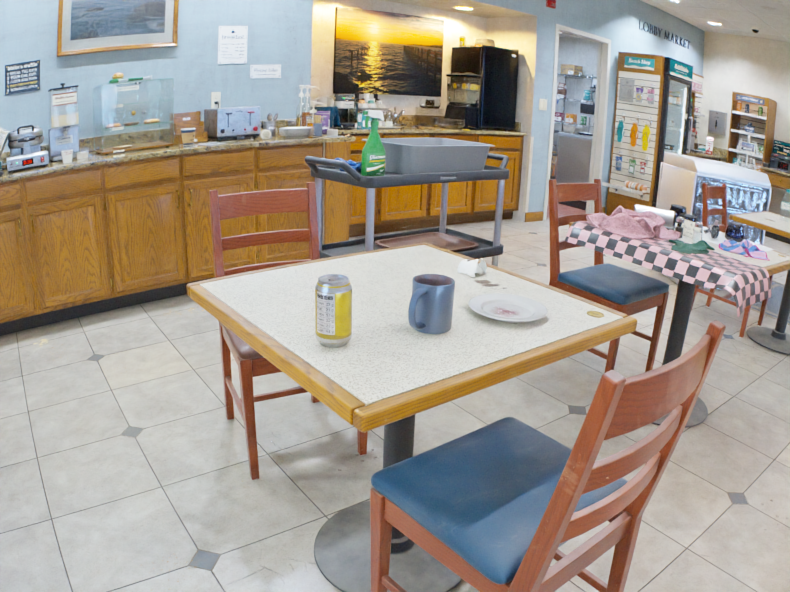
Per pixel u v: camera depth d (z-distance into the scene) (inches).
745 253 79.48
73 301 122.46
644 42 241.72
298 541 66.79
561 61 359.41
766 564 61.13
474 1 181.99
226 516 69.95
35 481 72.14
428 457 49.75
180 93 141.19
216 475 77.42
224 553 64.00
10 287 111.91
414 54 206.39
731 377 109.90
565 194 102.67
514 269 170.61
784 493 74.07
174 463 79.19
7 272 110.37
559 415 95.06
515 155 223.00
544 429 91.04
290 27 150.87
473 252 103.78
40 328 121.47
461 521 42.28
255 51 148.23
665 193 170.65
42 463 76.10
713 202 154.33
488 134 212.29
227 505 71.88
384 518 48.64
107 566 59.82
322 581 61.15
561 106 371.19
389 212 199.39
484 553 39.54
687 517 70.73
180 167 127.09
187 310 132.80
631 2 227.10
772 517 69.33
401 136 190.24
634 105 234.16
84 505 68.98
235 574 61.13
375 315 49.30
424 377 39.39
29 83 115.98
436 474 47.46
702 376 38.38
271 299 52.17
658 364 114.42
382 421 35.73
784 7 168.16
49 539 62.31
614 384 28.56
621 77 235.18
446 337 45.60
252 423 73.24
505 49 205.50
